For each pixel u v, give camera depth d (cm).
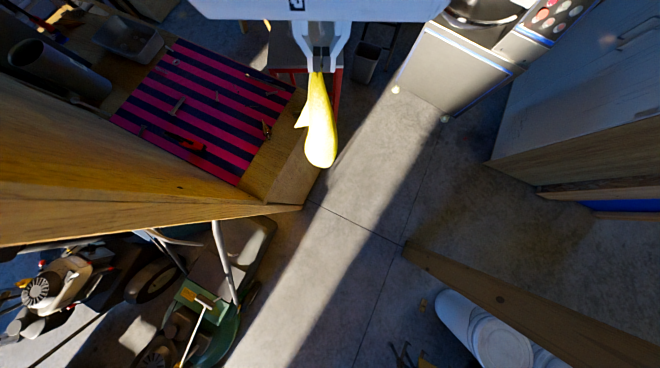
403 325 117.5
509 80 98.1
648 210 110.4
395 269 125.3
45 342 116.9
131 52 59.6
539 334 45.4
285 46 73.2
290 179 67.5
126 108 54.6
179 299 95.6
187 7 184.0
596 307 118.9
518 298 52.7
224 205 30.5
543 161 111.8
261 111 53.9
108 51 60.0
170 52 59.4
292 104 53.0
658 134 72.1
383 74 163.0
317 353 114.3
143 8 168.6
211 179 41.8
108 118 54.1
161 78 57.0
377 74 163.0
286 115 53.8
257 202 44.1
